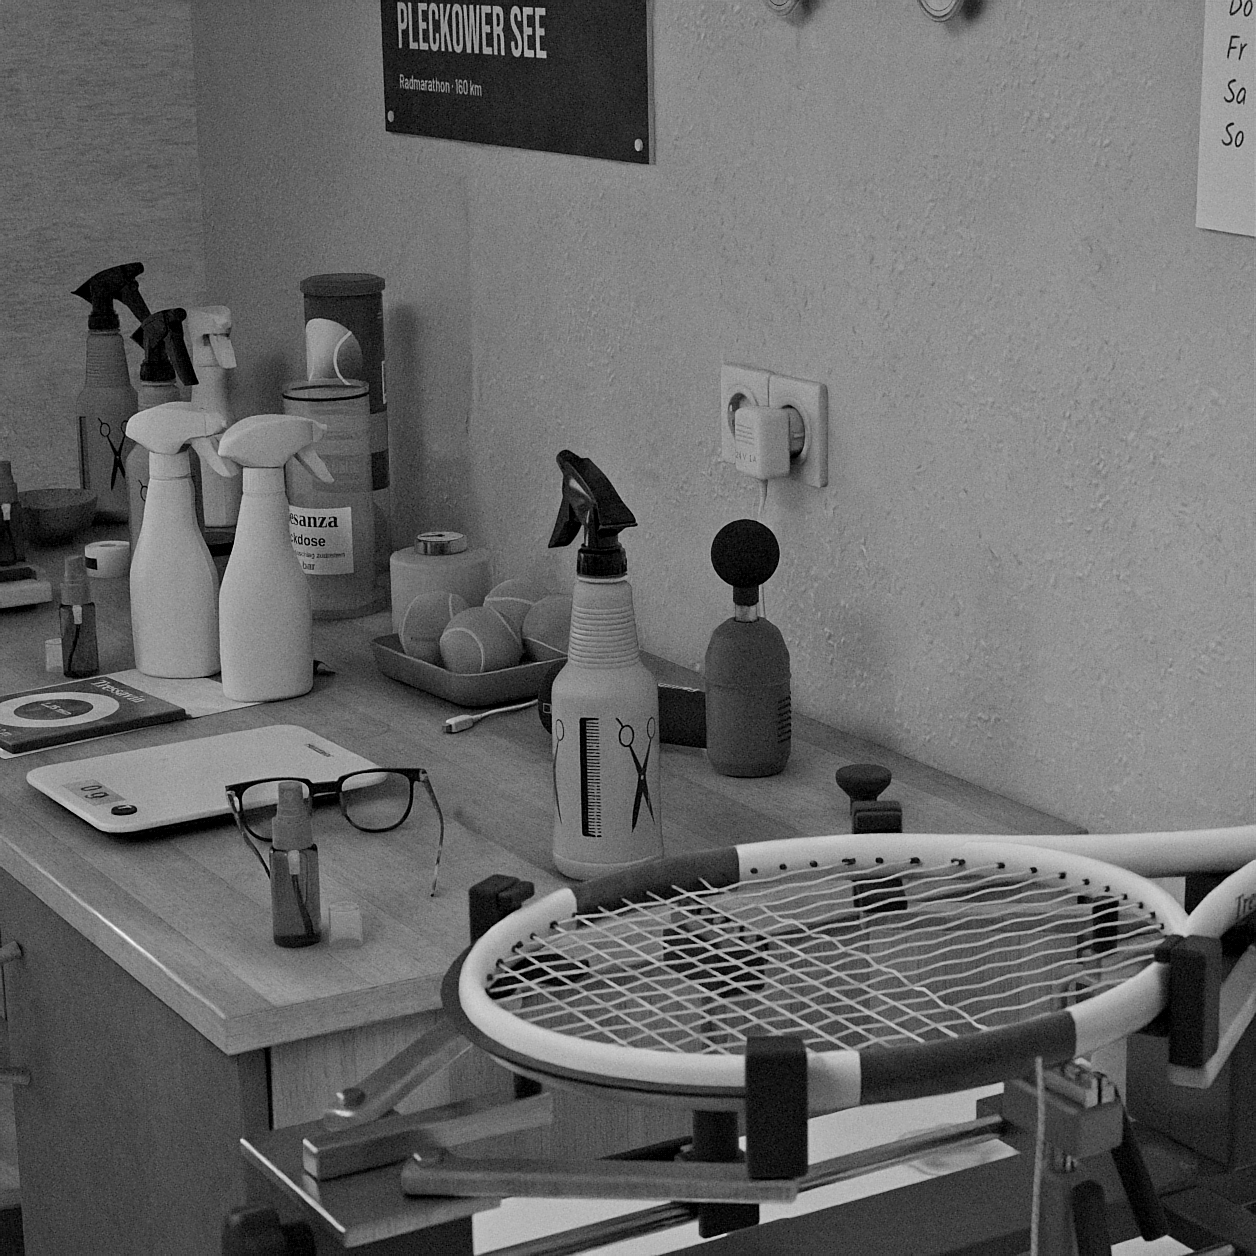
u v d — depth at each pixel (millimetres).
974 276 2038
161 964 1767
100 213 3204
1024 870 1385
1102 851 1392
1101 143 1900
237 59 3116
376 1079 1228
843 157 2157
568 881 1901
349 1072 1742
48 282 3190
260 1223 1144
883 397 2155
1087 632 1983
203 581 2403
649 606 2502
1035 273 1978
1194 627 1885
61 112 3160
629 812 1882
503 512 2718
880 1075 1137
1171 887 1942
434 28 2691
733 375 2315
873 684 2219
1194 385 1853
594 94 2452
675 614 2466
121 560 2802
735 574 2085
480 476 2749
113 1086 1915
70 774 2098
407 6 2734
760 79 2240
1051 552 2005
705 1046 1351
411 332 2836
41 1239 2109
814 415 2222
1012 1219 1324
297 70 2985
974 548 2082
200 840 2001
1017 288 1998
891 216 2114
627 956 1812
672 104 2357
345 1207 1133
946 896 1947
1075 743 2011
